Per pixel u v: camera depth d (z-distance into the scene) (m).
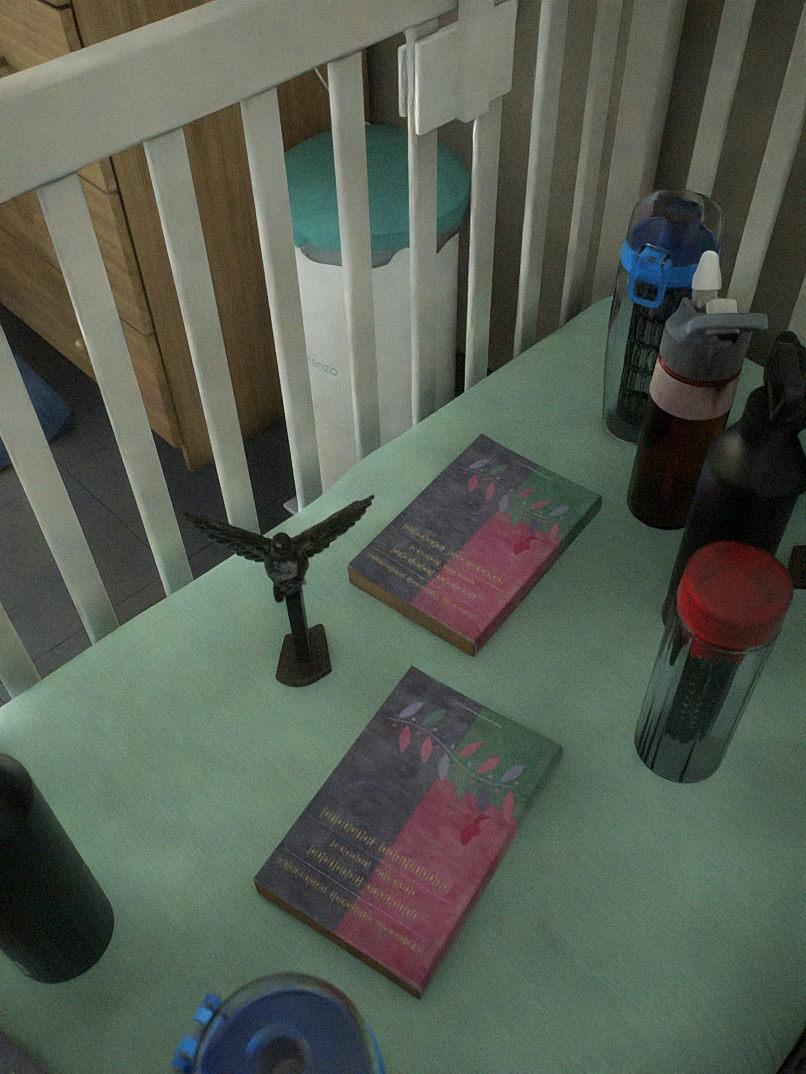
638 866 0.745
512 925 0.719
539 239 1.109
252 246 1.484
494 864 0.731
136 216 1.314
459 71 0.860
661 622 0.892
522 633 0.888
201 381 0.863
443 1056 0.663
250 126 0.753
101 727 0.833
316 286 1.245
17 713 0.854
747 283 1.142
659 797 0.781
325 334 1.296
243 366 1.609
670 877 0.739
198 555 1.542
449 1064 0.660
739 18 0.981
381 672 0.864
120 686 0.859
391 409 1.373
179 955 0.710
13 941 0.635
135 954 0.712
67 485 1.649
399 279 1.221
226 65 0.701
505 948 0.708
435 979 0.696
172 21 0.667
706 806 0.775
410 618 0.898
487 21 0.837
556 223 1.376
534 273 1.139
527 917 0.722
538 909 0.726
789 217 1.113
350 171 0.849
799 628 0.884
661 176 1.208
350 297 0.941
